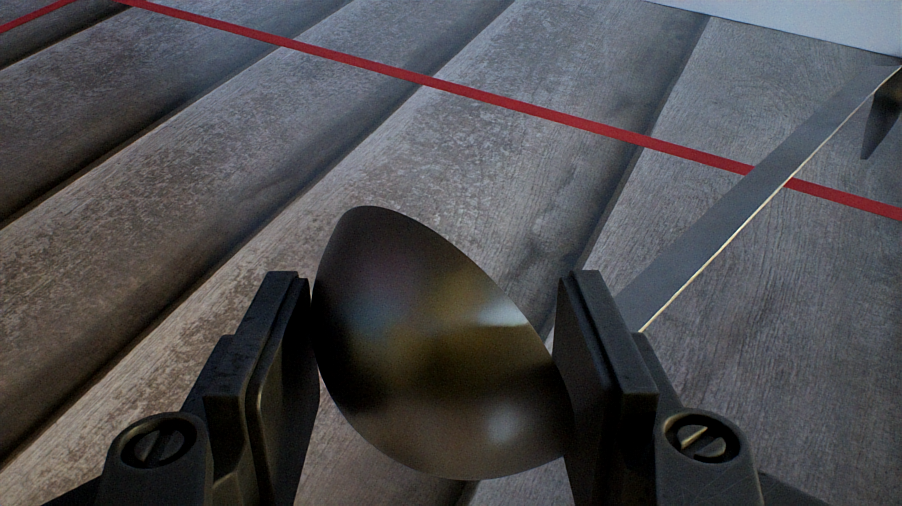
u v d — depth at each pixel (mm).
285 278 115
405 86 468
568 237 353
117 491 72
